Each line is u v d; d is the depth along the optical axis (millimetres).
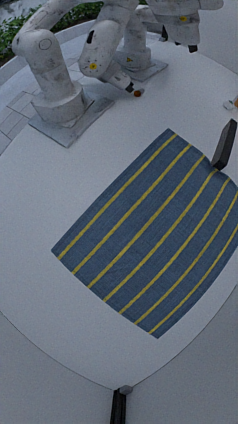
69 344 303
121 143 377
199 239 331
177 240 333
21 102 1364
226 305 288
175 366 247
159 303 313
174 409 109
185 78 418
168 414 100
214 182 349
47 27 153
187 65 437
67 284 331
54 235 350
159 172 359
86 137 386
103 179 364
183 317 304
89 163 373
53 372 242
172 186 353
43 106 313
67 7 110
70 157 378
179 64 438
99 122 392
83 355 296
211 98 398
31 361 235
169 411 109
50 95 289
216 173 341
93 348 300
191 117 384
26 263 342
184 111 389
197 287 313
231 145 300
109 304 318
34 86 1406
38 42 135
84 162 374
